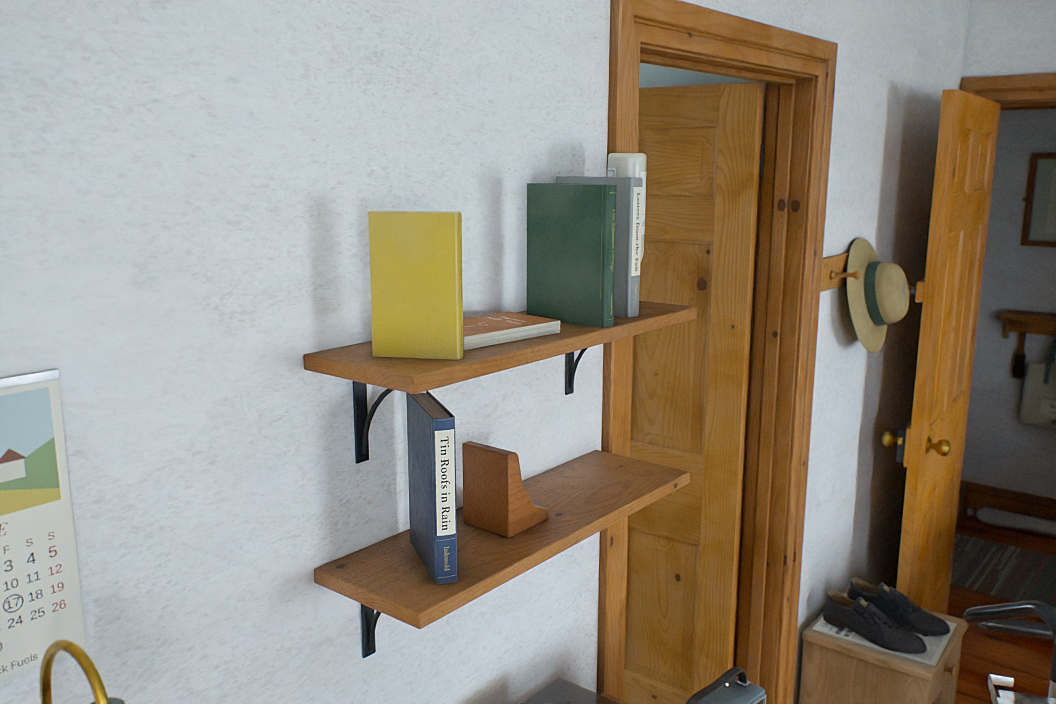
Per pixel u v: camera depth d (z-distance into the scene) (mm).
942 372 2933
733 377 2493
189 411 1036
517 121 1414
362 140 1180
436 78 1268
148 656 1037
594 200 1304
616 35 1566
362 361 1105
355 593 1158
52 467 917
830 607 2688
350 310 1201
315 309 1156
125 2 920
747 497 2574
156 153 966
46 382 901
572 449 1652
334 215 1160
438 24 1258
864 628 2607
